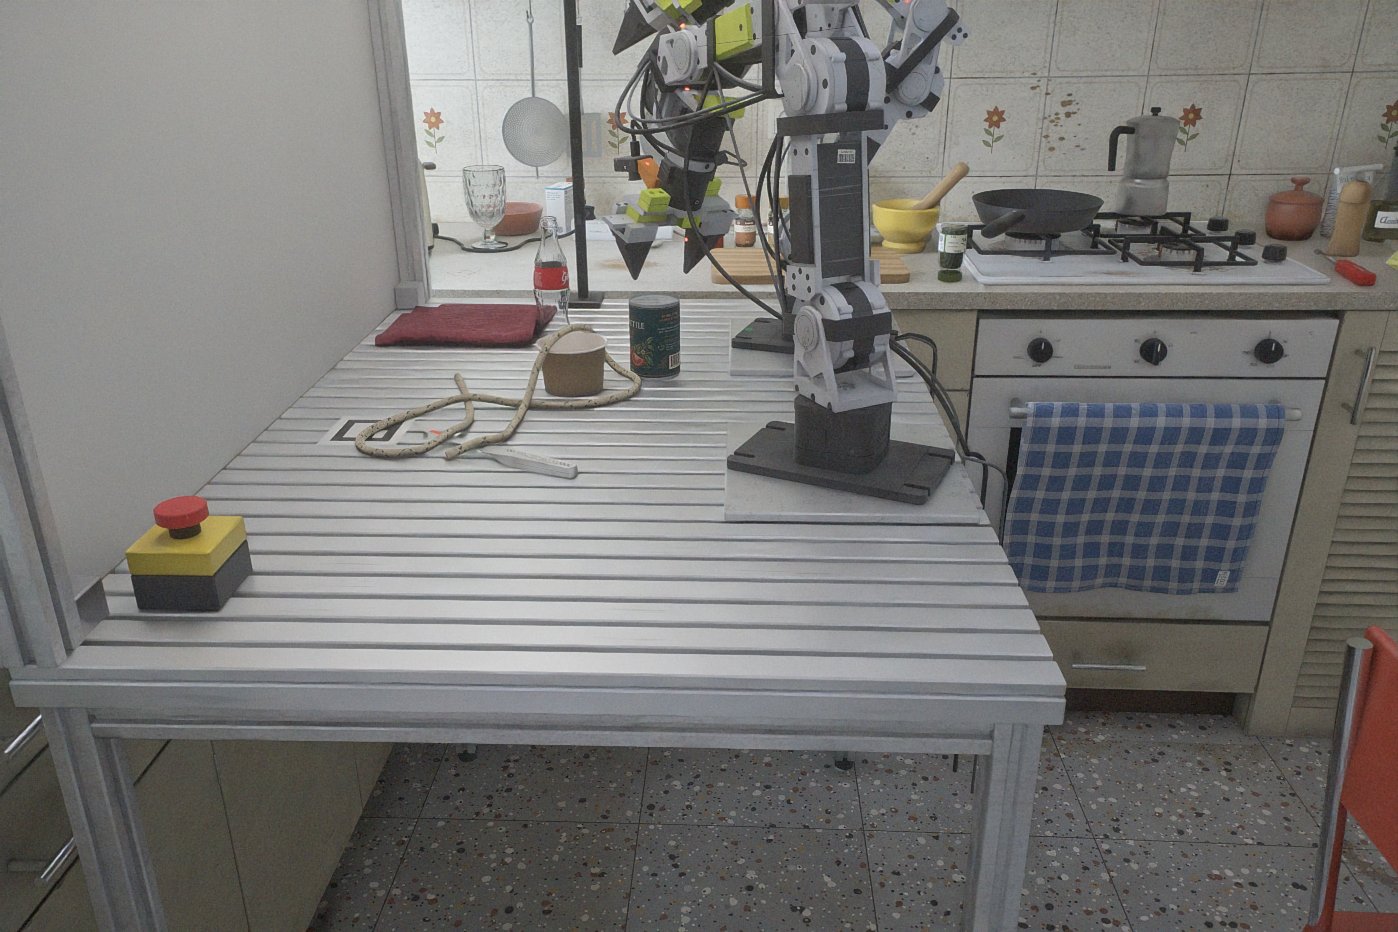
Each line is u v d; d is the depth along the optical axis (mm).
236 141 1214
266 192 1290
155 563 899
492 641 867
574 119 1677
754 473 1137
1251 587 2096
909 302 1906
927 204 2156
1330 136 2338
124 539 1000
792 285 1108
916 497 1064
